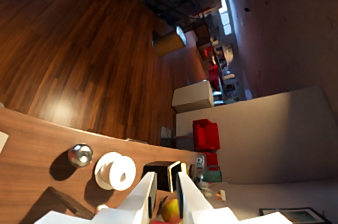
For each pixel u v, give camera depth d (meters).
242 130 1.908
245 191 1.248
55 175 0.238
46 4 0.882
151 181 0.076
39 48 0.839
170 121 2.601
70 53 1.088
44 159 0.228
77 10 1.182
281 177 1.375
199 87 2.638
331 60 1.081
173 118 2.731
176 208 0.463
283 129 1.572
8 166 0.165
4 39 0.607
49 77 0.899
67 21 1.076
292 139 1.459
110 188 0.342
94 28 1.373
